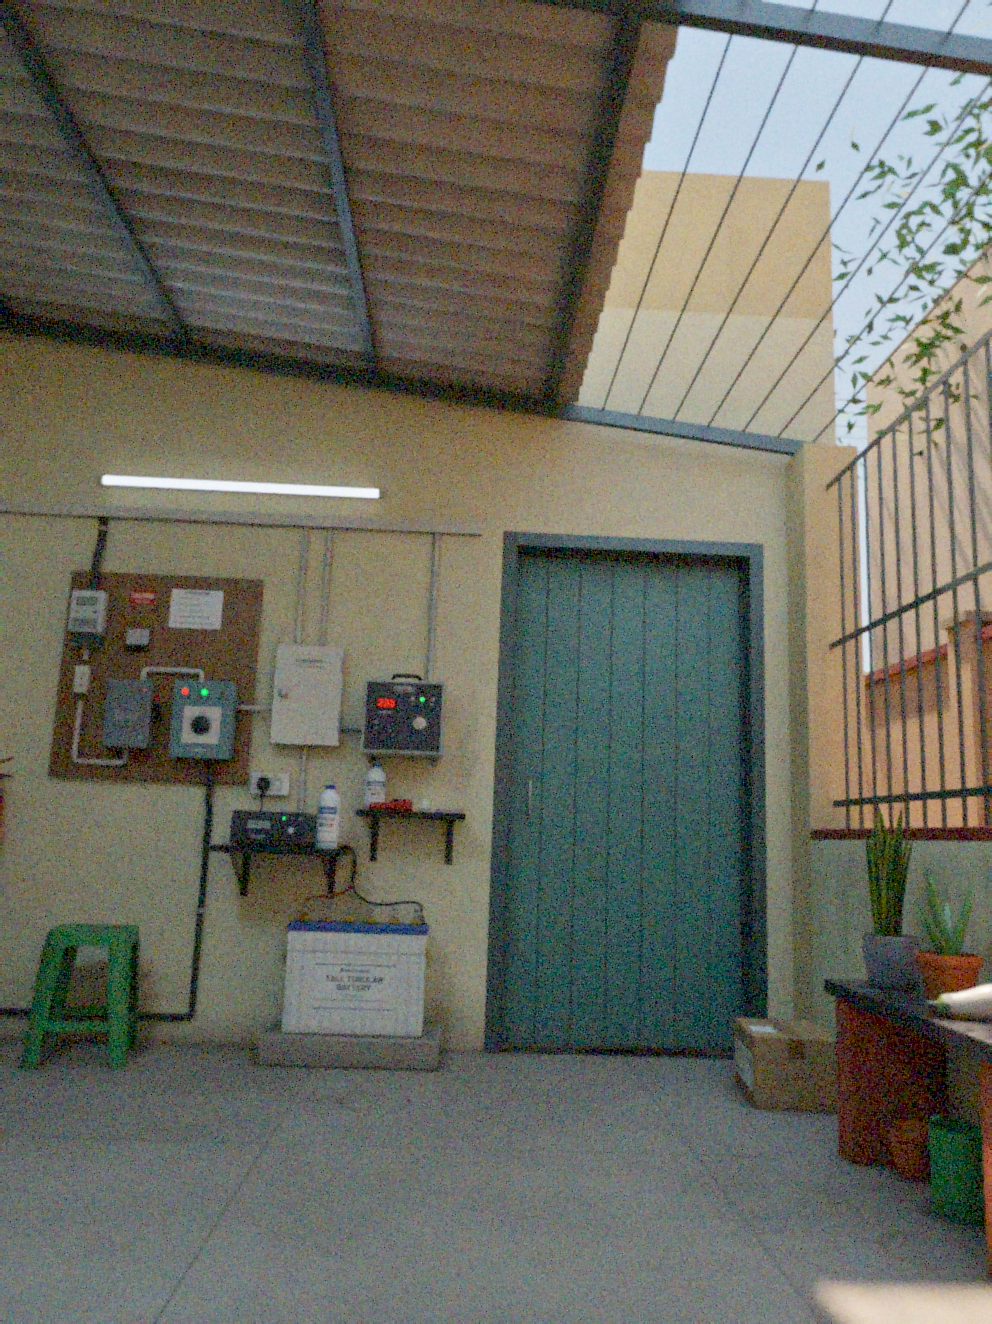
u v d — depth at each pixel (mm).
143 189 3195
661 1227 2140
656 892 4066
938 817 6424
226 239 3447
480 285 3473
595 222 2948
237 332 4148
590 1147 2681
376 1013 3559
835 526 4005
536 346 3884
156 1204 2163
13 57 2722
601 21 2316
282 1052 3471
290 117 2762
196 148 3005
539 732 4161
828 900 3573
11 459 4145
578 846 4085
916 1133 2500
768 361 4370
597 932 4028
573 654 4226
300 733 3910
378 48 2472
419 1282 1834
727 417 4315
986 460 7649
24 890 3845
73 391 4208
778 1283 1886
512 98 2598
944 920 2372
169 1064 3434
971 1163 2243
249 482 4171
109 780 3932
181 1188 2264
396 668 4060
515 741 4150
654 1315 1740
